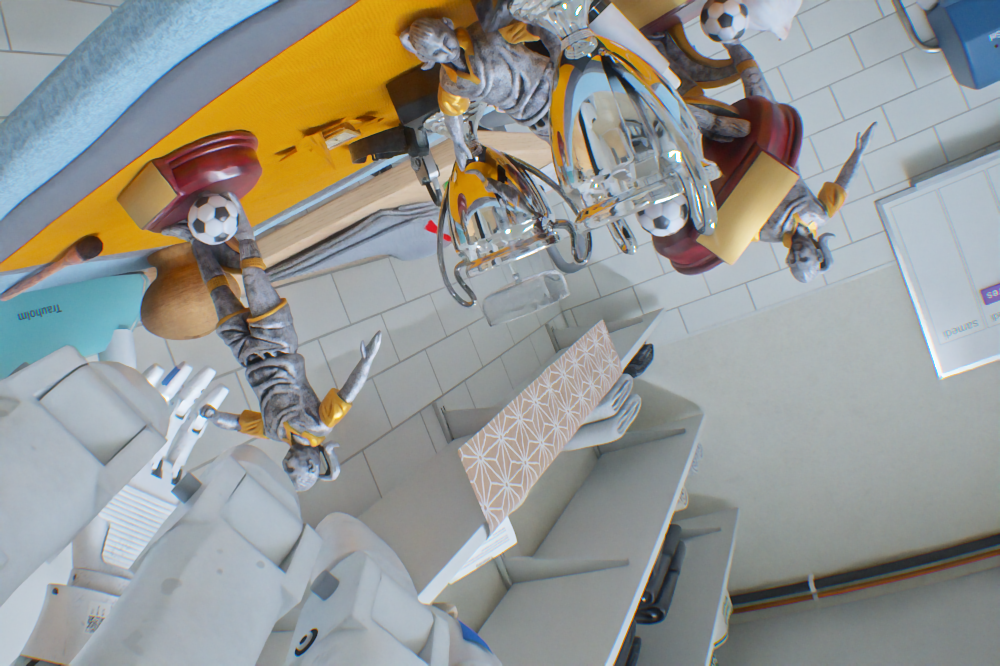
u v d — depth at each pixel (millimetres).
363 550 89
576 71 249
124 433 65
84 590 416
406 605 78
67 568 692
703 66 407
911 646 1462
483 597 1272
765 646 1759
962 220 1553
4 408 55
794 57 1723
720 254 337
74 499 54
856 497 1745
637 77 232
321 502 1040
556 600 1198
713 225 219
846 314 1727
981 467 1576
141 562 65
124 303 686
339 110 411
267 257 782
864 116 1655
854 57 1650
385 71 375
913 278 1625
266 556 70
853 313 1718
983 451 1572
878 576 1724
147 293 581
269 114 368
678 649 1344
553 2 254
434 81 379
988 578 1537
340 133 429
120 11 259
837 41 1665
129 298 696
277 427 376
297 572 68
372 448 1183
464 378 1512
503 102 329
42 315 579
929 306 1611
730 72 397
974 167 1464
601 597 1142
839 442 1759
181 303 564
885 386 1690
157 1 246
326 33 294
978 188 1527
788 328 1805
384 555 91
